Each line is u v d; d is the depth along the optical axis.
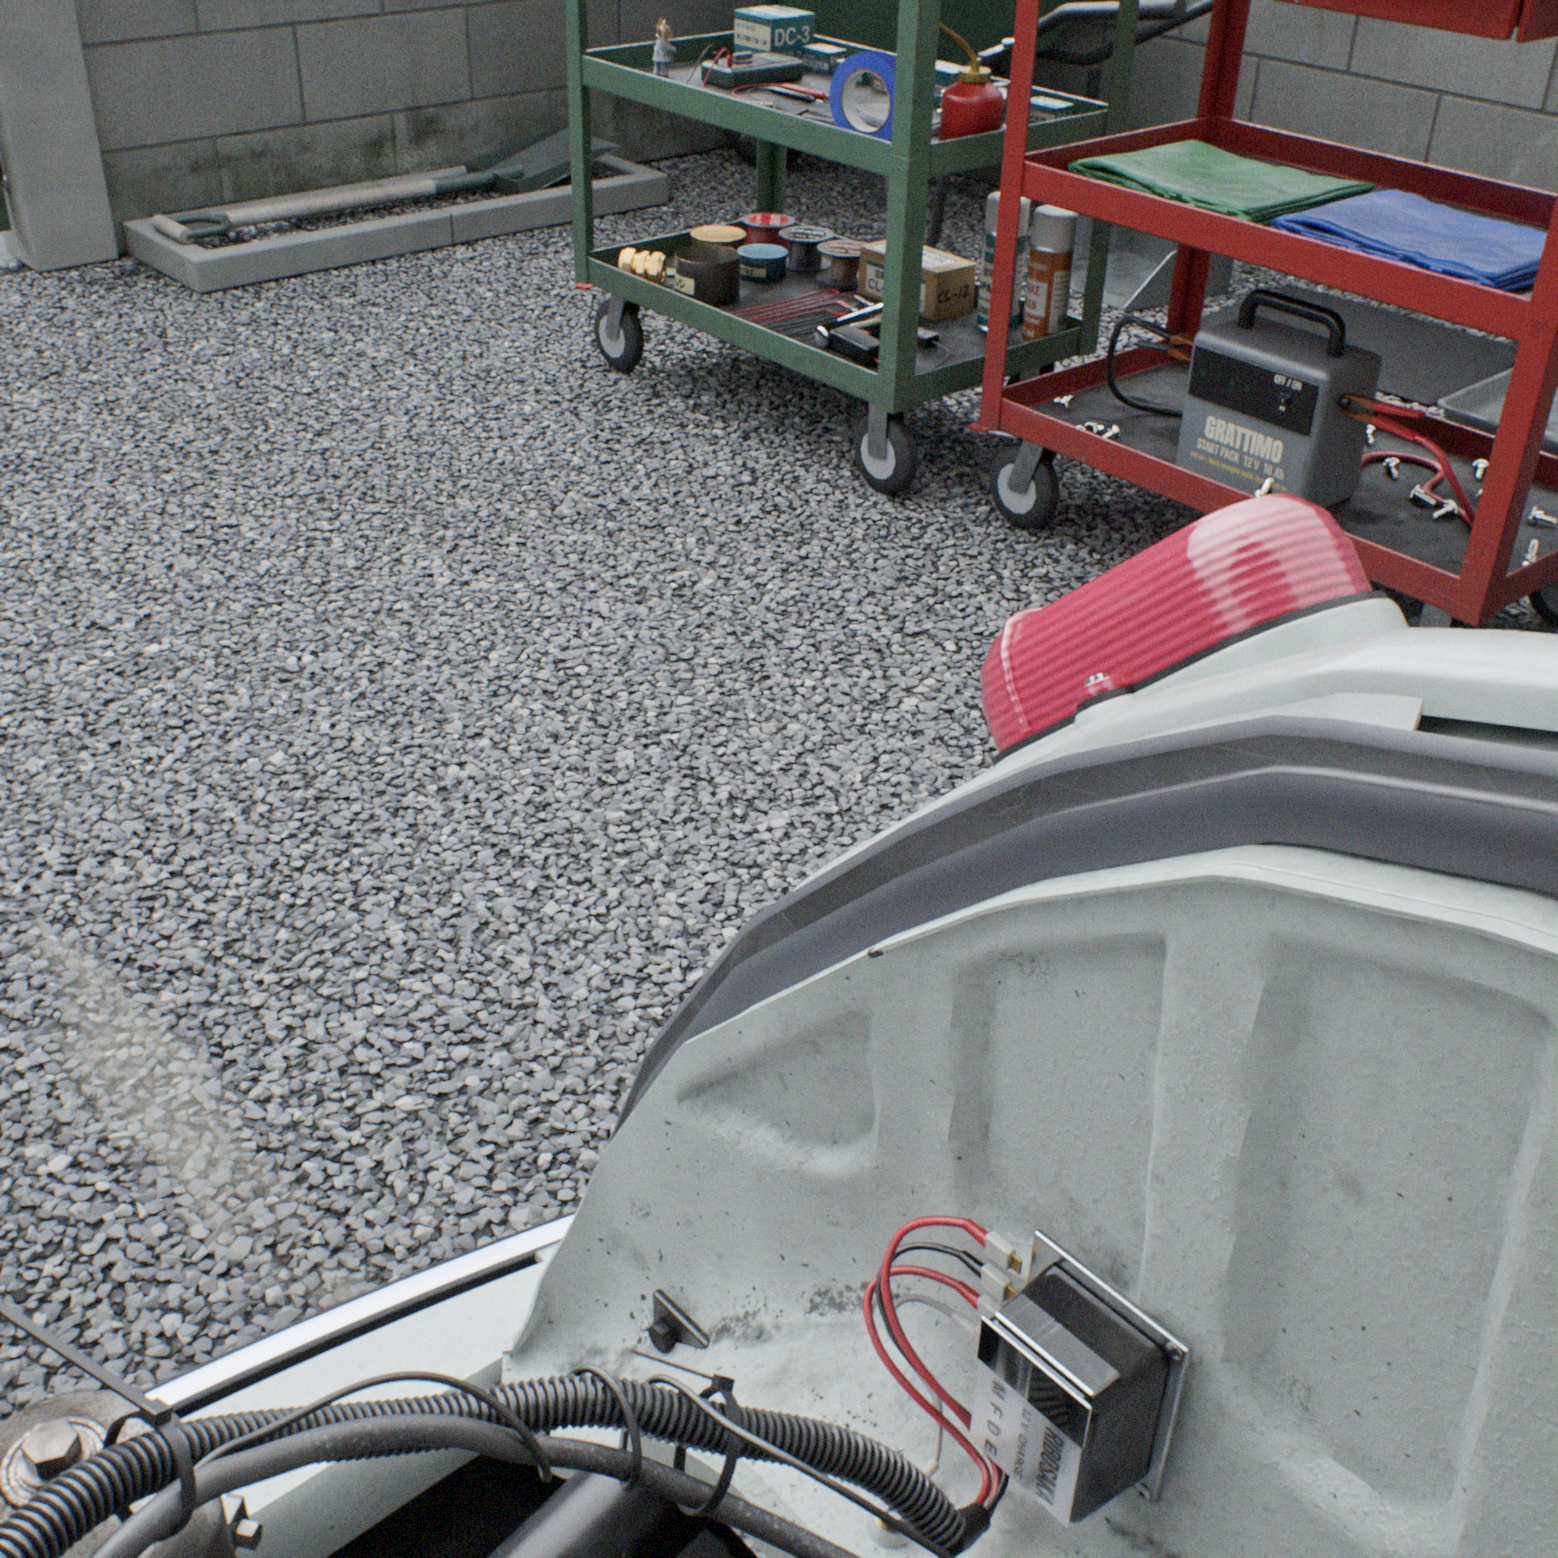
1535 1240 0.426
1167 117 3.705
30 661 2.130
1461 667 0.452
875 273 2.856
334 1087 1.517
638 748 1.993
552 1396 0.506
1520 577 1.990
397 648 2.185
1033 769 0.539
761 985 0.649
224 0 3.426
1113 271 3.559
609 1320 0.753
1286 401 2.114
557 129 3.954
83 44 3.293
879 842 0.603
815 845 1.848
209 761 1.951
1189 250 2.577
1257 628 0.542
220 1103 1.503
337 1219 1.396
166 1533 0.422
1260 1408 0.532
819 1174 0.643
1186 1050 0.497
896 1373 0.604
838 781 1.945
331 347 3.093
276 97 3.573
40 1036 1.561
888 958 0.579
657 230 3.763
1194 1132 0.506
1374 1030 0.457
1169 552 0.569
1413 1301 0.478
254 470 2.626
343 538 2.437
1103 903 0.502
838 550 2.446
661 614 2.269
